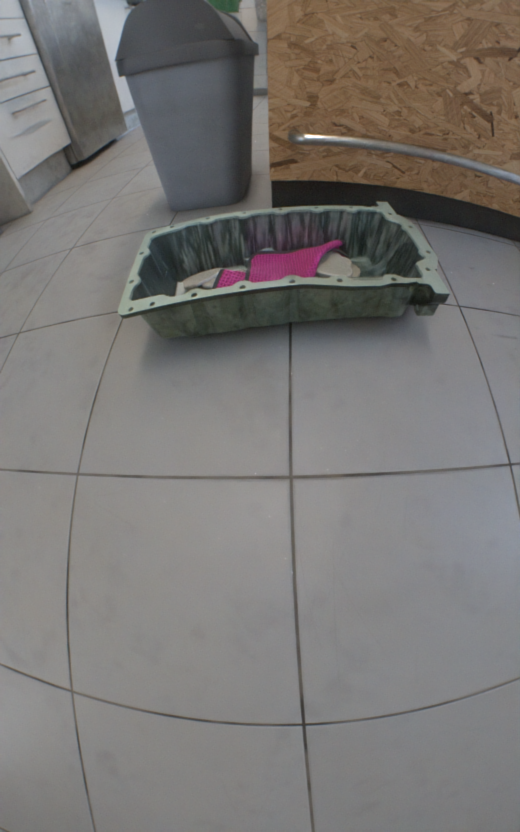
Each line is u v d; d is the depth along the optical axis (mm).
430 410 412
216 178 539
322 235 476
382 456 381
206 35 234
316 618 299
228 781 198
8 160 488
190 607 291
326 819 181
